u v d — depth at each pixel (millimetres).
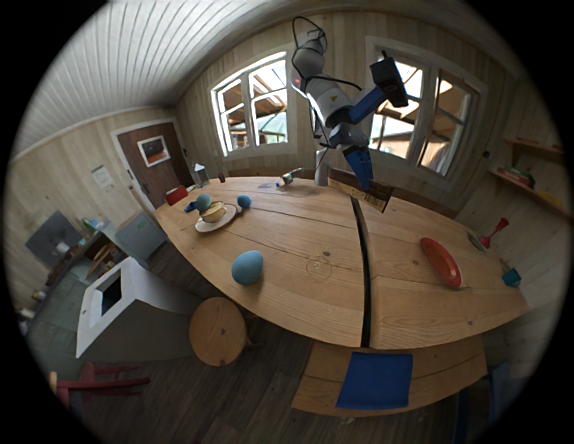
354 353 200
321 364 196
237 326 300
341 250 243
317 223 326
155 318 151
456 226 240
